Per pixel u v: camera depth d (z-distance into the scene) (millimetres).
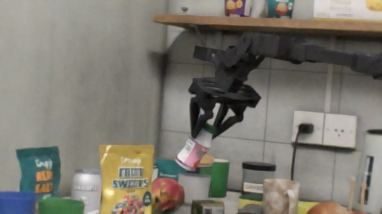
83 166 1991
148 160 1591
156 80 2298
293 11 2165
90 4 1959
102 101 2046
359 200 1815
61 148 1898
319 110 2124
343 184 2095
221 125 1502
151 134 2298
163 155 2325
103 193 1530
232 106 1490
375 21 1946
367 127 2069
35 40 1774
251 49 1392
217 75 1463
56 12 1836
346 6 1972
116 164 1537
